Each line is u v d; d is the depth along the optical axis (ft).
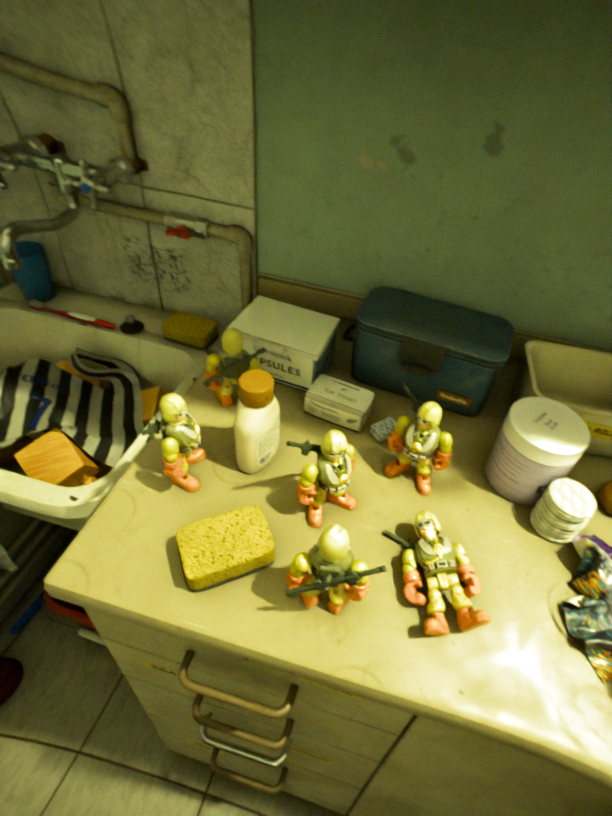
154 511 1.823
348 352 2.660
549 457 1.792
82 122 2.534
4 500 2.174
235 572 1.629
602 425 2.111
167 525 1.786
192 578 1.550
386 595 1.675
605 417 2.075
